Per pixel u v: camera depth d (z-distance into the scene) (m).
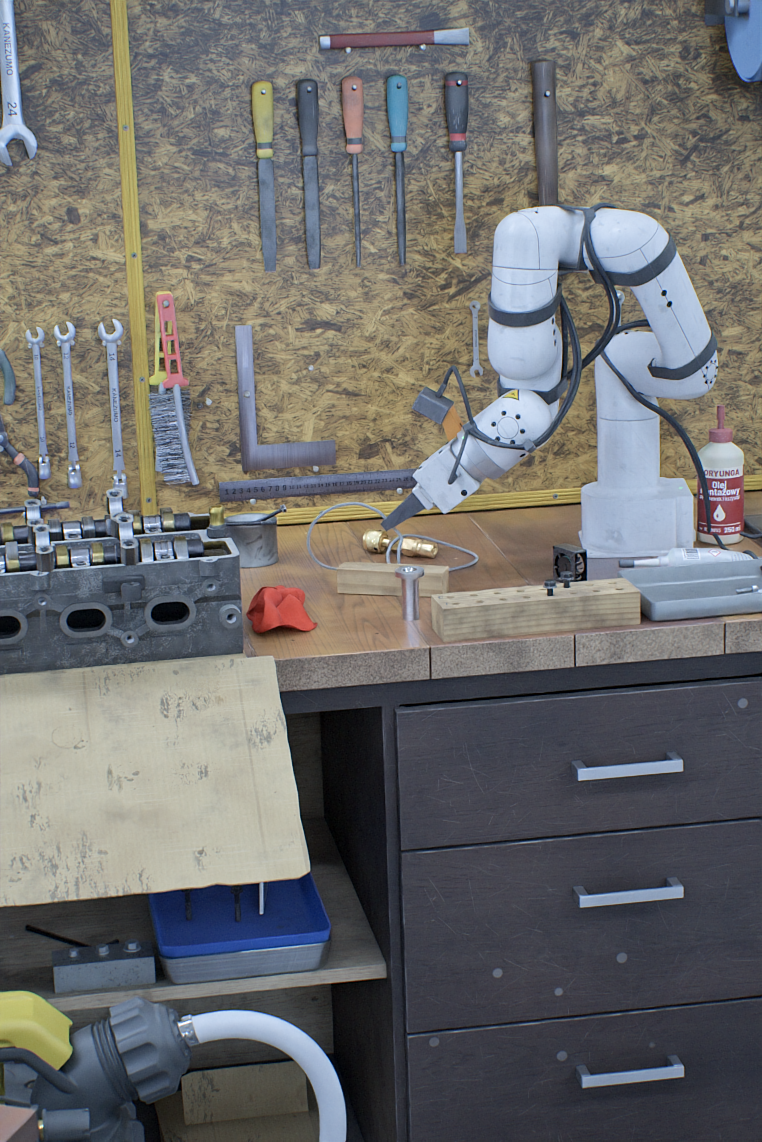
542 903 2.902
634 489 3.115
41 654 2.682
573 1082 2.969
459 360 3.323
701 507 3.155
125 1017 2.213
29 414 3.241
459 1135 2.961
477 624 2.777
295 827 2.572
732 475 3.130
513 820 2.869
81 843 2.540
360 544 3.227
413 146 3.239
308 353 3.285
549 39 3.234
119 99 3.156
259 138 3.180
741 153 3.318
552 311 2.925
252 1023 2.238
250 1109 3.313
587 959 2.931
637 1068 2.980
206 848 2.546
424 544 3.137
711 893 2.937
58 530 2.783
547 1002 2.936
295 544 3.235
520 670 2.786
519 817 2.869
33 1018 2.196
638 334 3.078
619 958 2.938
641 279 2.908
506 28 3.221
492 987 2.919
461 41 3.205
